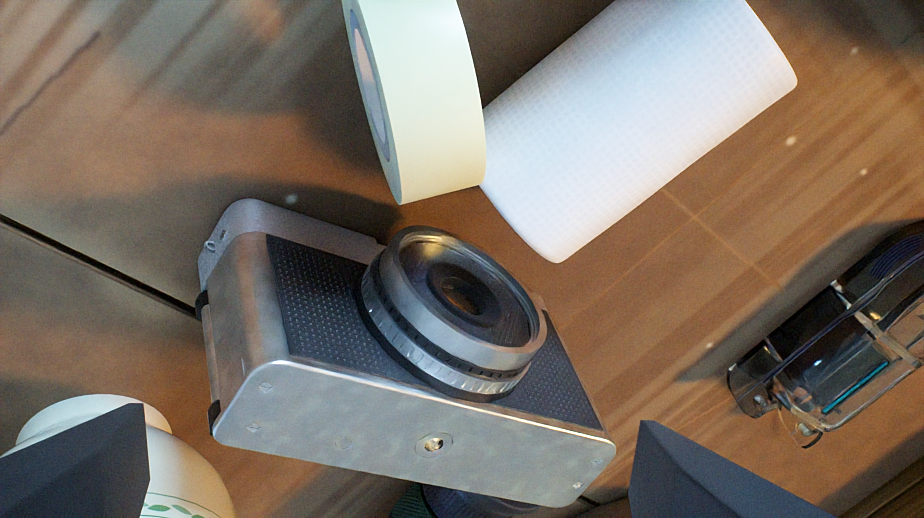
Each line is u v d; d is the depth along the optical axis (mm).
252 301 244
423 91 208
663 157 248
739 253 346
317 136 271
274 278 251
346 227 293
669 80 239
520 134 250
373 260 268
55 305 282
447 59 208
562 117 246
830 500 471
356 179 283
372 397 243
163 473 275
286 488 360
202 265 276
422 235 278
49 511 84
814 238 352
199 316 268
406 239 271
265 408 236
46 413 304
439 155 216
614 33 245
